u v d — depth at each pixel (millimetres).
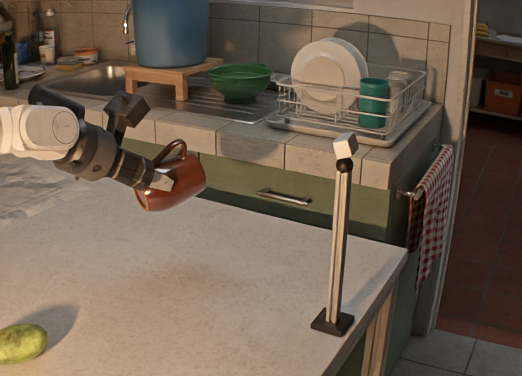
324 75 1579
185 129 1628
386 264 1253
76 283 1162
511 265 2697
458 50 1805
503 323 2274
